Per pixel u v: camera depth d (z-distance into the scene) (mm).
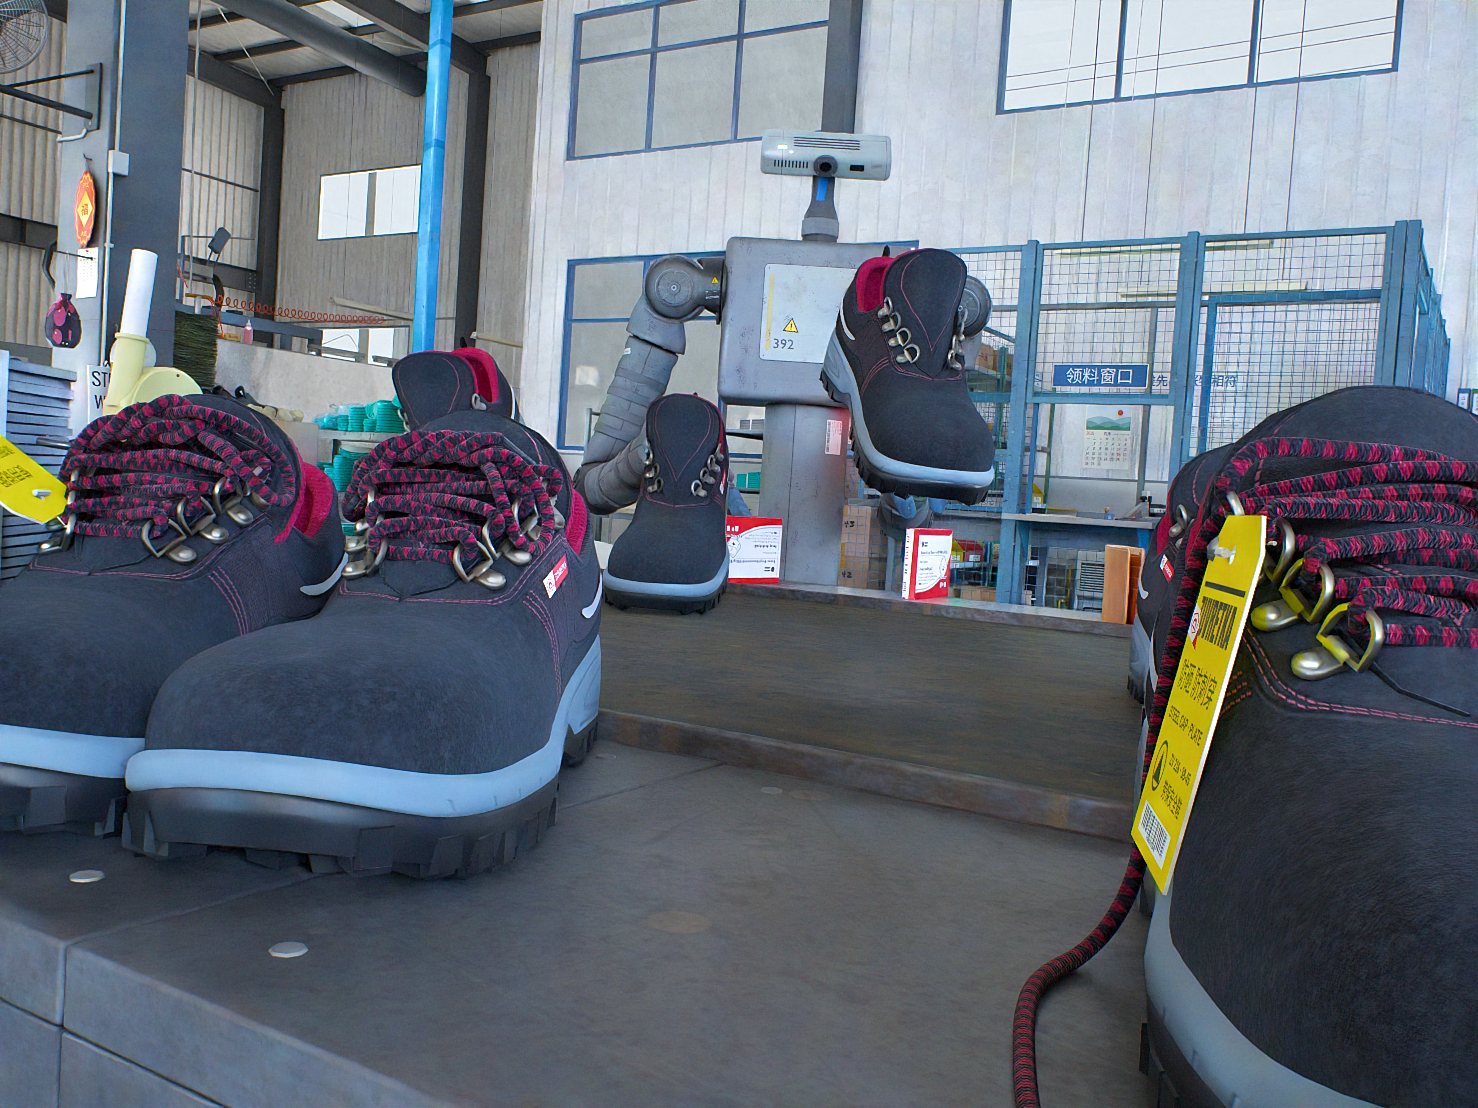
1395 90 8941
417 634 360
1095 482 10038
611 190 12573
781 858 392
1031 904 362
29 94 5084
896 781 490
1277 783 227
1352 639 255
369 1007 263
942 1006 283
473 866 339
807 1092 238
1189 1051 210
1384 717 236
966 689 798
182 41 5527
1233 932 207
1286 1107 174
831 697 728
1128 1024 280
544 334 13024
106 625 364
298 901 324
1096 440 10029
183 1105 263
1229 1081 190
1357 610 246
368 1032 251
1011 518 6307
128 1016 273
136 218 5408
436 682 335
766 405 2202
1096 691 829
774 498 2168
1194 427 9640
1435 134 8817
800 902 350
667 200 12220
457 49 23259
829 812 455
